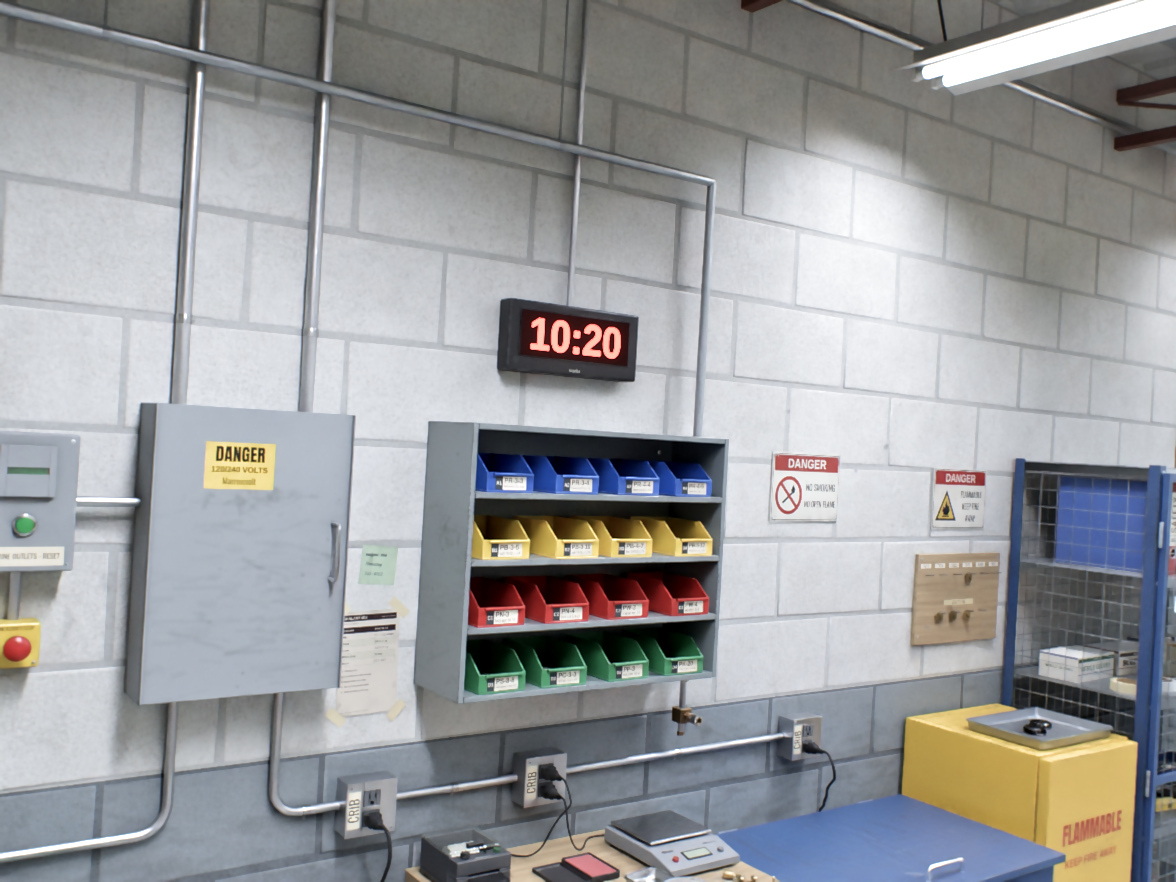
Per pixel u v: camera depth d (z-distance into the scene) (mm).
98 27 1771
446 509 2114
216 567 1861
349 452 1995
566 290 2383
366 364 2116
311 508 1956
